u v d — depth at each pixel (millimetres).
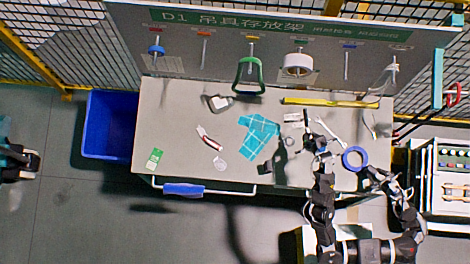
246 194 2913
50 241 3705
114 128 3826
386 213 3744
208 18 2147
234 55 2527
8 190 3759
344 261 2504
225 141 2905
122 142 3811
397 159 3780
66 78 3531
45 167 3785
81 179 3772
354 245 2514
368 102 2888
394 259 2536
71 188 3763
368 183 2872
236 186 3514
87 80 3530
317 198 2393
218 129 2915
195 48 2483
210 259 3690
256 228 3724
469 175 3210
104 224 3725
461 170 3245
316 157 2383
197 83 2955
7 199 3749
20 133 3822
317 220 2476
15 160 3485
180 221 3730
